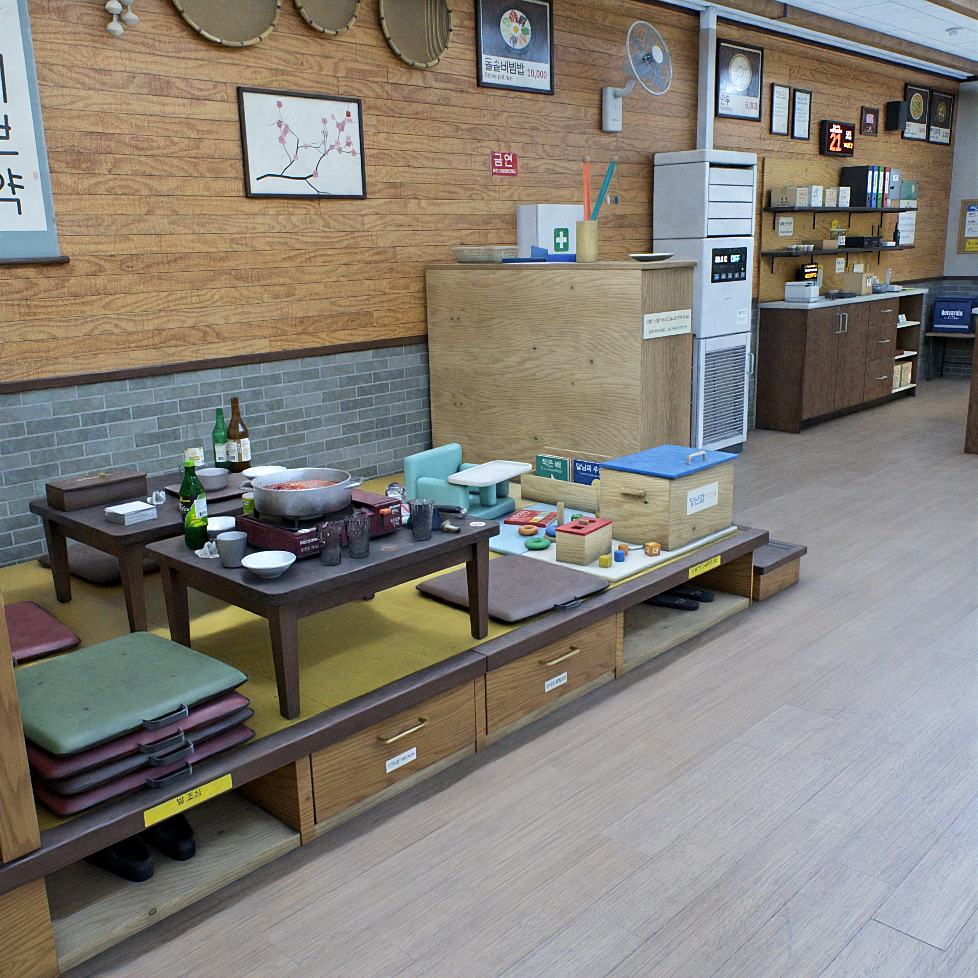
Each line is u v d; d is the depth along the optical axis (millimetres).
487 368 4592
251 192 4050
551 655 2947
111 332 3729
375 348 4644
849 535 4673
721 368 6176
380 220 4557
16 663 2658
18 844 1830
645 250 6047
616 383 4101
